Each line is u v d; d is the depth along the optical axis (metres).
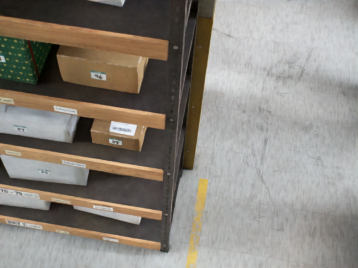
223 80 3.472
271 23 3.756
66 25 1.495
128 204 2.438
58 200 2.481
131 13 1.525
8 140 2.148
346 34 3.720
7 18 1.500
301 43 3.663
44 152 2.122
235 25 3.736
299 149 3.207
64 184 2.483
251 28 3.725
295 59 3.585
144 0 1.555
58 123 2.057
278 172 3.119
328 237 2.911
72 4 1.538
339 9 3.849
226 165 3.134
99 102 1.796
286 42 3.664
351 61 3.590
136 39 1.473
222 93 3.415
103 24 1.500
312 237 2.909
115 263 2.800
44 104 1.822
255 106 3.368
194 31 2.126
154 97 1.814
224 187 3.056
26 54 1.695
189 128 2.756
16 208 2.832
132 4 1.545
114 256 2.820
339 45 3.664
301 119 3.324
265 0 3.877
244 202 3.009
